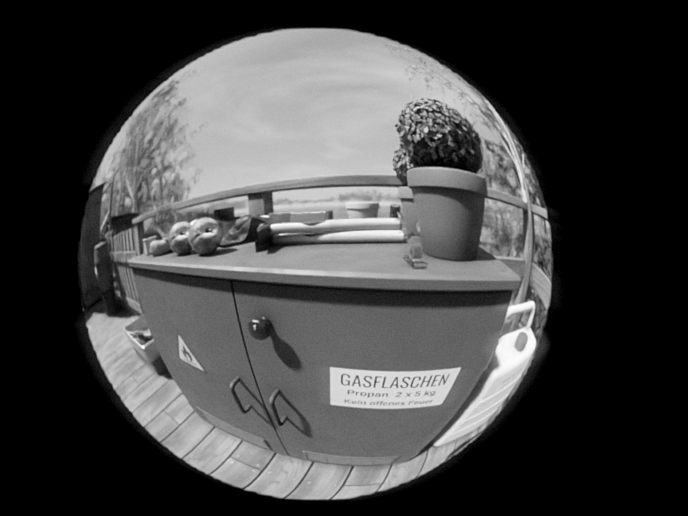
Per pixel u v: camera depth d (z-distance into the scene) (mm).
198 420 638
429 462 310
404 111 275
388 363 280
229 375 399
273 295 303
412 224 490
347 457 399
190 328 396
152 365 841
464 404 375
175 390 795
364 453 378
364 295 265
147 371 854
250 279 296
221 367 399
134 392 581
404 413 300
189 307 375
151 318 467
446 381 259
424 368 266
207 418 581
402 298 252
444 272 233
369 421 327
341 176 638
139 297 468
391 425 317
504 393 275
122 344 1004
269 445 495
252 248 426
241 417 461
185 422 587
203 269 321
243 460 460
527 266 449
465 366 244
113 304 1416
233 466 398
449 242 268
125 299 1481
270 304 309
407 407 293
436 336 249
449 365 252
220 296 337
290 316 304
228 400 445
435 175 241
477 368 237
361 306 270
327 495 247
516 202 439
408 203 477
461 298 227
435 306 241
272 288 301
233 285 321
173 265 348
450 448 333
